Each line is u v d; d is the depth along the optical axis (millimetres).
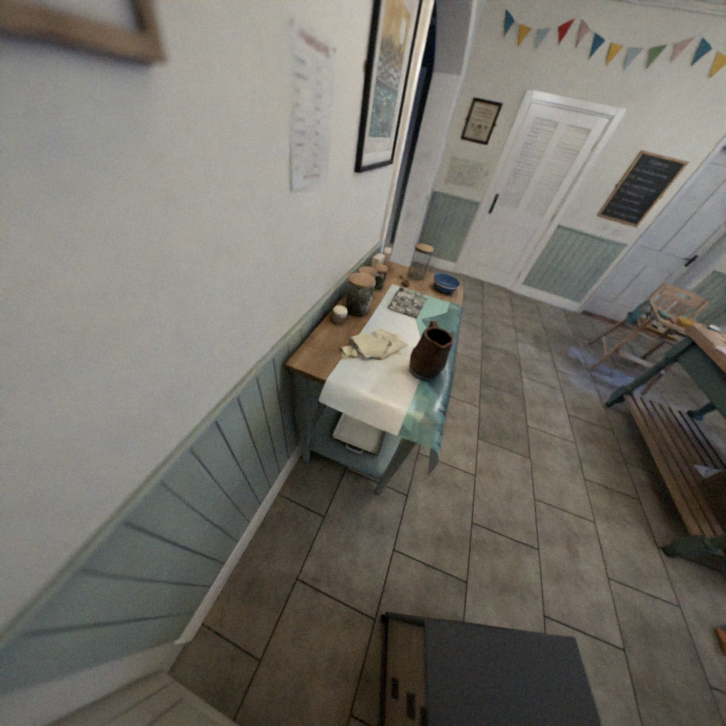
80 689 500
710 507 1451
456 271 3867
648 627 1149
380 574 1208
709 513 1407
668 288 2267
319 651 987
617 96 2224
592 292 3340
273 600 1085
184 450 562
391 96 950
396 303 1269
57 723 454
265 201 554
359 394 855
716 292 2803
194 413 582
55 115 227
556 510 1531
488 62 2402
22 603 342
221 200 448
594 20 2007
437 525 1401
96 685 544
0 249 226
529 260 3394
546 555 1344
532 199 3003
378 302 1272
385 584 1181
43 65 209
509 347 2706
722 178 2364
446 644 652
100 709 539
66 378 316
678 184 2415
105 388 369
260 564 1173
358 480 1530
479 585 1217
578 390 2367
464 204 3284
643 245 2944
